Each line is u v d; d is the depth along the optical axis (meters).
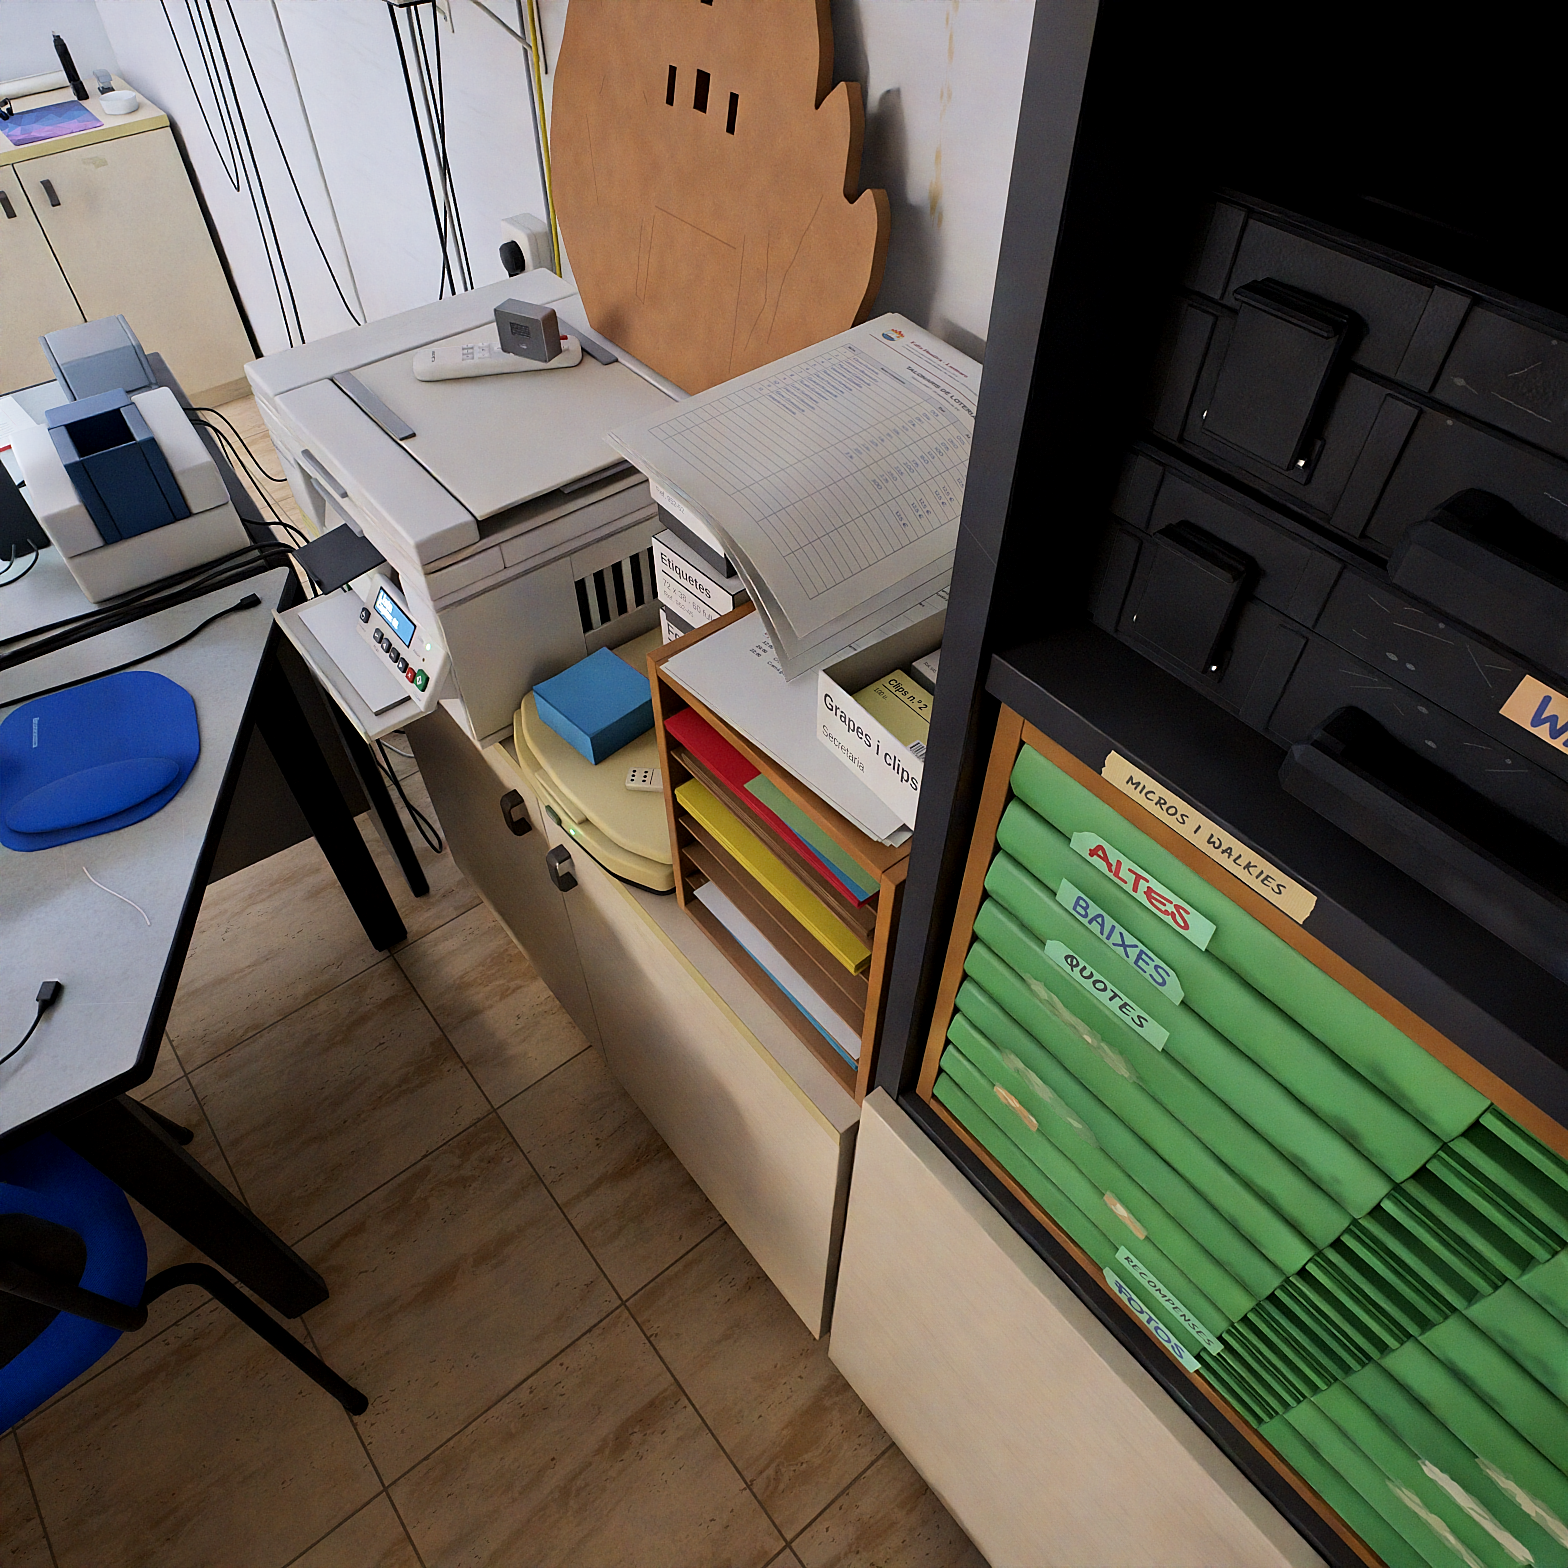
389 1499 1.307
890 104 0.837
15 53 2.596
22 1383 0.997
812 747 0.696
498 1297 1.466
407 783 2.085
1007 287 0.347
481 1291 1.471
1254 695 0.412
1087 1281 0.688
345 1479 1.320
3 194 2.389
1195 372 0.370
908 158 0.849
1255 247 0.333
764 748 0.697
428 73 1.121
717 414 0.783
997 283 0.349
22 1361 1.007
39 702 1.176
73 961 0.961
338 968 1.810
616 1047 1.479
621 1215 1.540
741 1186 1.270
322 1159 1.592
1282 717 0.408
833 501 0.741
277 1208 1.544
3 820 1.064
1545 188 0.334
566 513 1.007
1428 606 0.310
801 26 0.815
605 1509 1.302
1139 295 0.368
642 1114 1.642
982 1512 1.115
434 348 1.116
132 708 1.169
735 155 0.916
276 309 2.641
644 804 1.000
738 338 0.993
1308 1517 0.601
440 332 1.175
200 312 2.822
